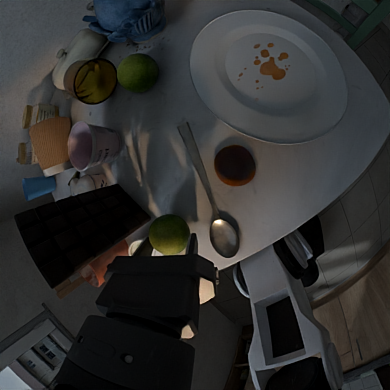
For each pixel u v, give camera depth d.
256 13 0.089
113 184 0.255
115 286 0.110
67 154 0.250
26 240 0.088
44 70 0.200
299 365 0.090
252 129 0.143
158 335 0.061
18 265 0.381
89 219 0.163
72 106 0.259
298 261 0.262
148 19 0.102
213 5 0.113
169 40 0.157
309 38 0.078
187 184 0.204
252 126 0.142
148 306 0.088
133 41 0.174
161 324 0.077
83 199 0.174
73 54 0.160
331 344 0.076
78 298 0.538
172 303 0.091
